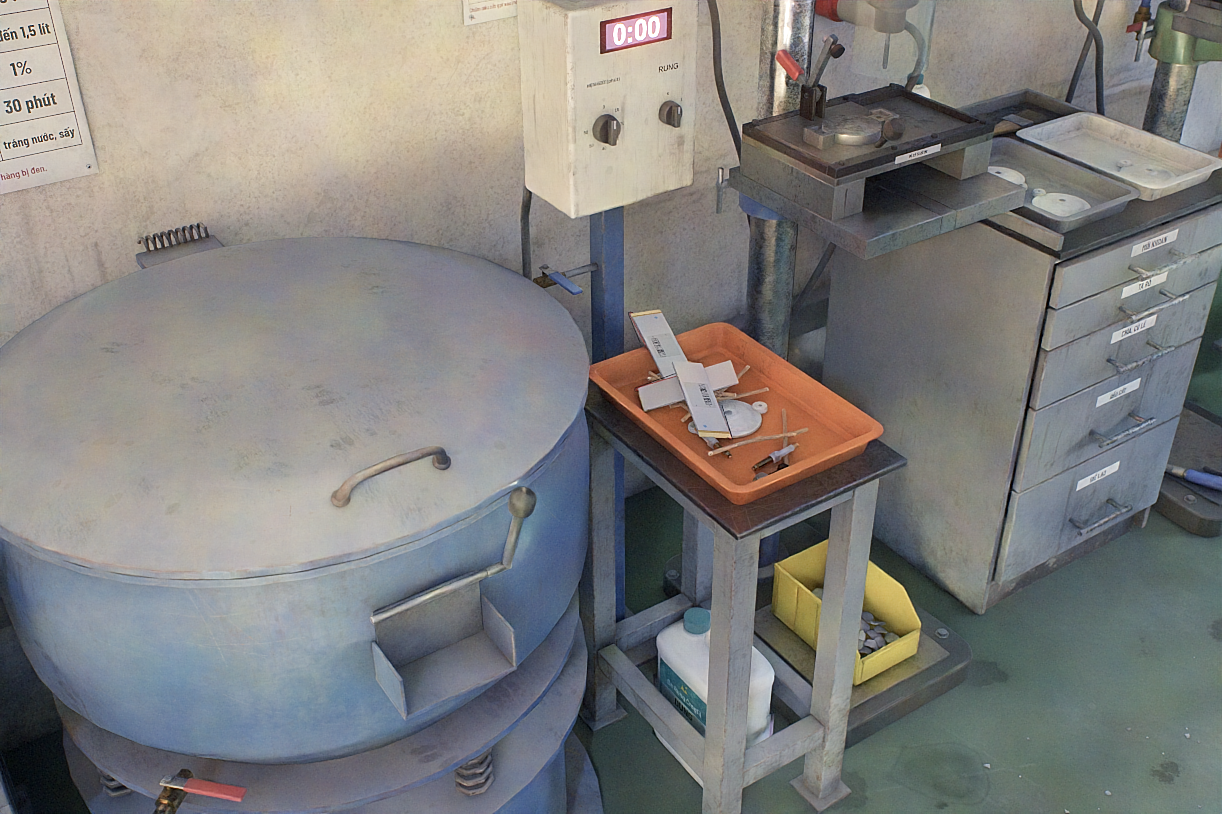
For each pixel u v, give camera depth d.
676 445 1.765
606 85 1.795
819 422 1.875
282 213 2.106
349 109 2.088
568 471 1.605
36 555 1.383
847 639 1.987
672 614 2.311
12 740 2.278
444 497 1.413
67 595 1.412
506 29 2.181
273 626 1.385
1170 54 2.604
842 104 2.012
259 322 1.633
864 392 2.617
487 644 1.492
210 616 1.374
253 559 1.336
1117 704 2.360
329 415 1.476
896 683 2.323
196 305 1.688
